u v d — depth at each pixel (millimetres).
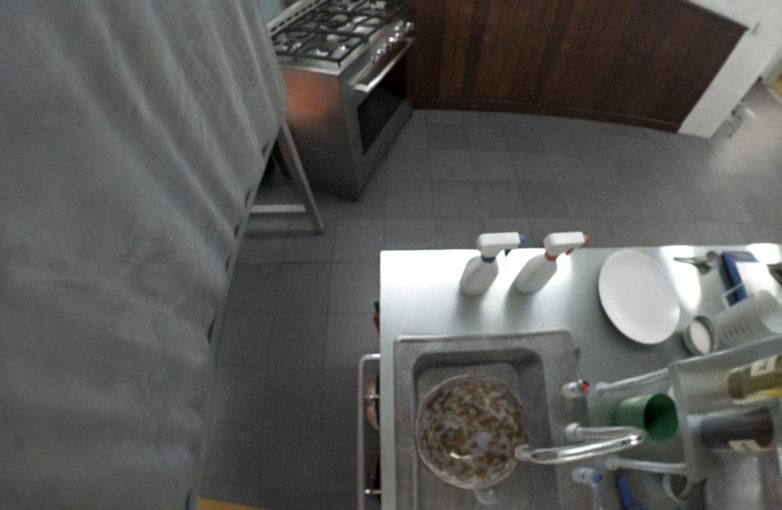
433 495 661
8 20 164
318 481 1254
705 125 2472
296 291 1714
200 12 527
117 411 365
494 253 614
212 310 707
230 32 681
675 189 2200
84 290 334
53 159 279
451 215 1984
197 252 633
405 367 683
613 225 1991
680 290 784
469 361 793
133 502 361
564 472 569
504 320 742
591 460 577
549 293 777
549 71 2159
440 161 2207
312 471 1275
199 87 604
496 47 2008
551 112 2496
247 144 834
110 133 375
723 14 1505
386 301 759
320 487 1241
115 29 341
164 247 520
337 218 1954
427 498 657
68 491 243
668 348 701
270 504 1181
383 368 682
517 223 1970
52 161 278
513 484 672
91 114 328
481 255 643
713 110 2298
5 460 172
